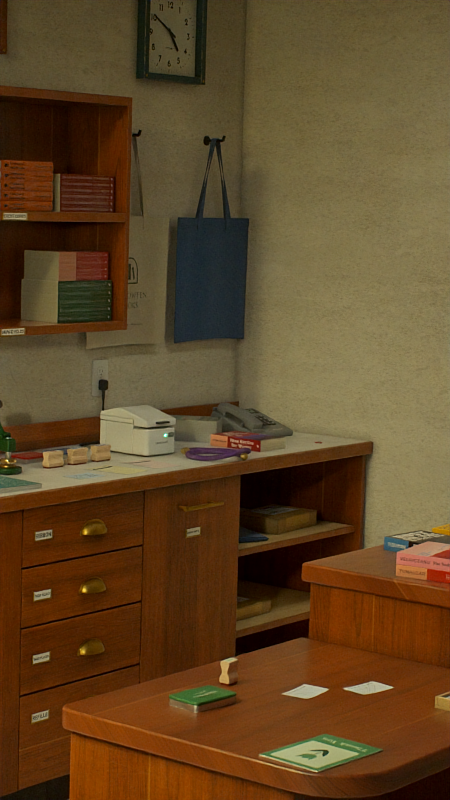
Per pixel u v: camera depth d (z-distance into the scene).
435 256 5.827
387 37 5.885
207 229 6.097
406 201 5.881
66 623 4.963
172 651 5.330
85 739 3.306
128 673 5.185
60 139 5.565
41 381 5.610
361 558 3.938
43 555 4.869
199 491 5.361
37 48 5.469
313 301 6.133
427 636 3.705
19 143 5.432
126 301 5.501
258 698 3.407
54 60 5.529
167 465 5.343
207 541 5.412
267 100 6.197
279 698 3.411
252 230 6.272
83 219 5.323
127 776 3.249
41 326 5.227
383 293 5.958
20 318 5.491
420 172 5.841
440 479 5.870
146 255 5.873
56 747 4.977
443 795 3.706
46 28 5.490
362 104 5.961
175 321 6.020
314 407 6.159
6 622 4.782
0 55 5.353
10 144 5.403
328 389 6.119
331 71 6.027
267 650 3.771
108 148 5.489
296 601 6.040
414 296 5.886
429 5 5.780
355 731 3.214
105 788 3.284
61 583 4.934
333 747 3.108
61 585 4.934
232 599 5.532
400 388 5.942
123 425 5.542
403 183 5.883
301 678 3.558
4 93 5.032
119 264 5.493
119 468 5.256
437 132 5.793
